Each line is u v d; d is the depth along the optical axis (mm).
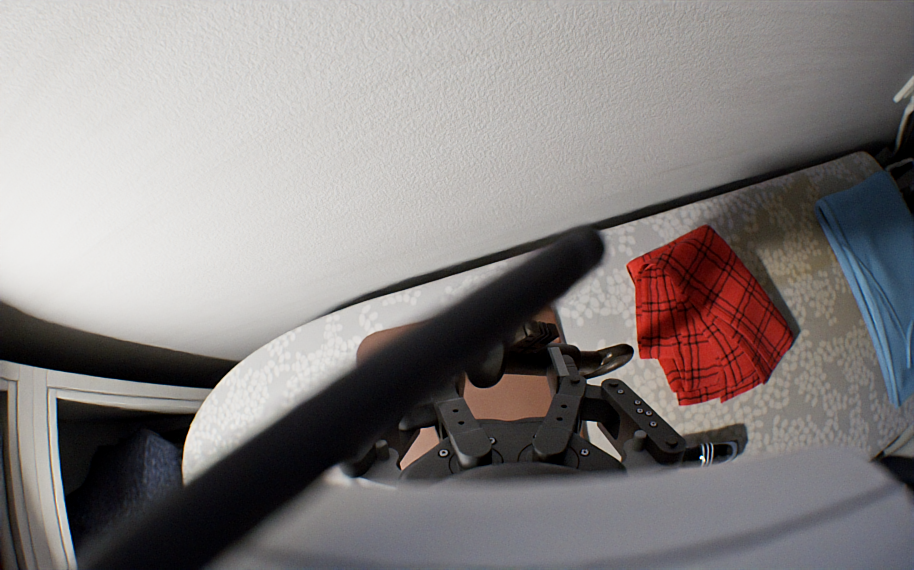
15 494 168
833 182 301
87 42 92
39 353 370
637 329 316
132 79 120
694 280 304
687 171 339
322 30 137
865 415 221
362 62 159
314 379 378
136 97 129
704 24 159
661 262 304
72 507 333
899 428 197
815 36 157
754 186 330
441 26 150
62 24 78
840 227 264
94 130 132
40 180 138
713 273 299
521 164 275
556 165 285
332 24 135
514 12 148
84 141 135
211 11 109
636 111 234
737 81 209
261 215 254
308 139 199
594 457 117
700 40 171
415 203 294
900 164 279
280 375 388
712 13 150
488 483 82
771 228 312
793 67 192
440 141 230
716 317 290
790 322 280
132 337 409
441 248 388
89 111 122
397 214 303
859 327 251
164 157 171
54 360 414
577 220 399
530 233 404
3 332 274
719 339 283
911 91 196
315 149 208
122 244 227
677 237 337
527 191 316
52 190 150
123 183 174
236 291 363
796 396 258
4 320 251
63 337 345
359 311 390
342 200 265
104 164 155
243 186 219
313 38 139
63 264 217
